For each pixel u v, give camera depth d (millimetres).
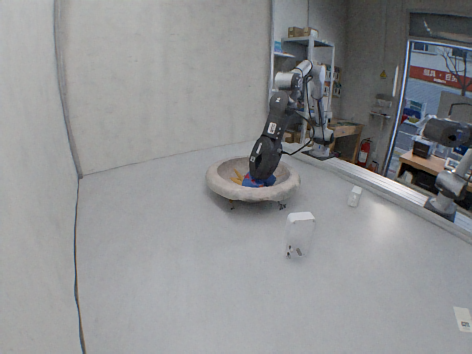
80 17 623
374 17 2208
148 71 895
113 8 677
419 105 3812
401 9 1838
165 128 1058
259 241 558
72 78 719
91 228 577
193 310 375
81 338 945
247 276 454
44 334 180
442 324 275
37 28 367
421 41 1844
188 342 315
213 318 361
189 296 404
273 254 514
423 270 416
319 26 2343
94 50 722
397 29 2017
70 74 707
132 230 583
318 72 704
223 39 1015
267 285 431
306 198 754
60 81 679
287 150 1173
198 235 577
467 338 224
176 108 1050
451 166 982
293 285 428
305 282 433
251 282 439
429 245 493
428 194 1047
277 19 2002
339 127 2517
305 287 421
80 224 589
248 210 687
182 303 388
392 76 2282
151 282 429
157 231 585
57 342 201
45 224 335
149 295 398
